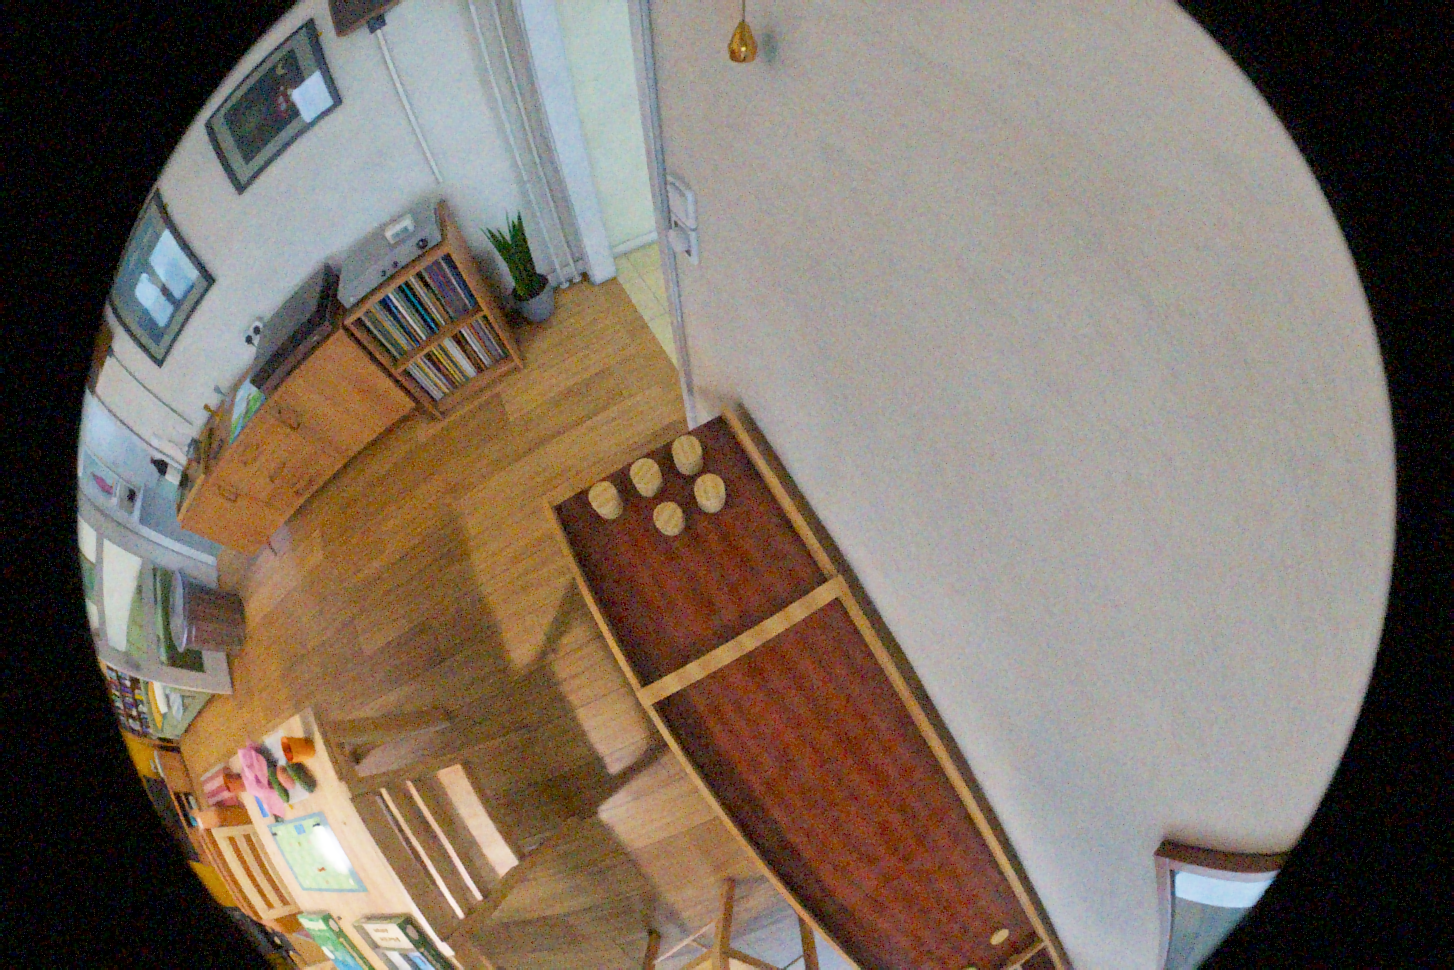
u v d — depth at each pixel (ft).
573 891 3.636
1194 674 0.541
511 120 3.441
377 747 4.039
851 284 1.237
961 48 0.405
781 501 2.711
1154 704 0.687
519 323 6.182
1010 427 0.951
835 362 1.593
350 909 1.346
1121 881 0.789
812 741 2.333
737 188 1.442
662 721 2.262
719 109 1.168
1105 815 0.937
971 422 1.084
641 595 2.600
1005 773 1.725
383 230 3.309
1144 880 0.631
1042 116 0.396
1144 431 0.571
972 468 1.173
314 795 1.786
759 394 2.525
